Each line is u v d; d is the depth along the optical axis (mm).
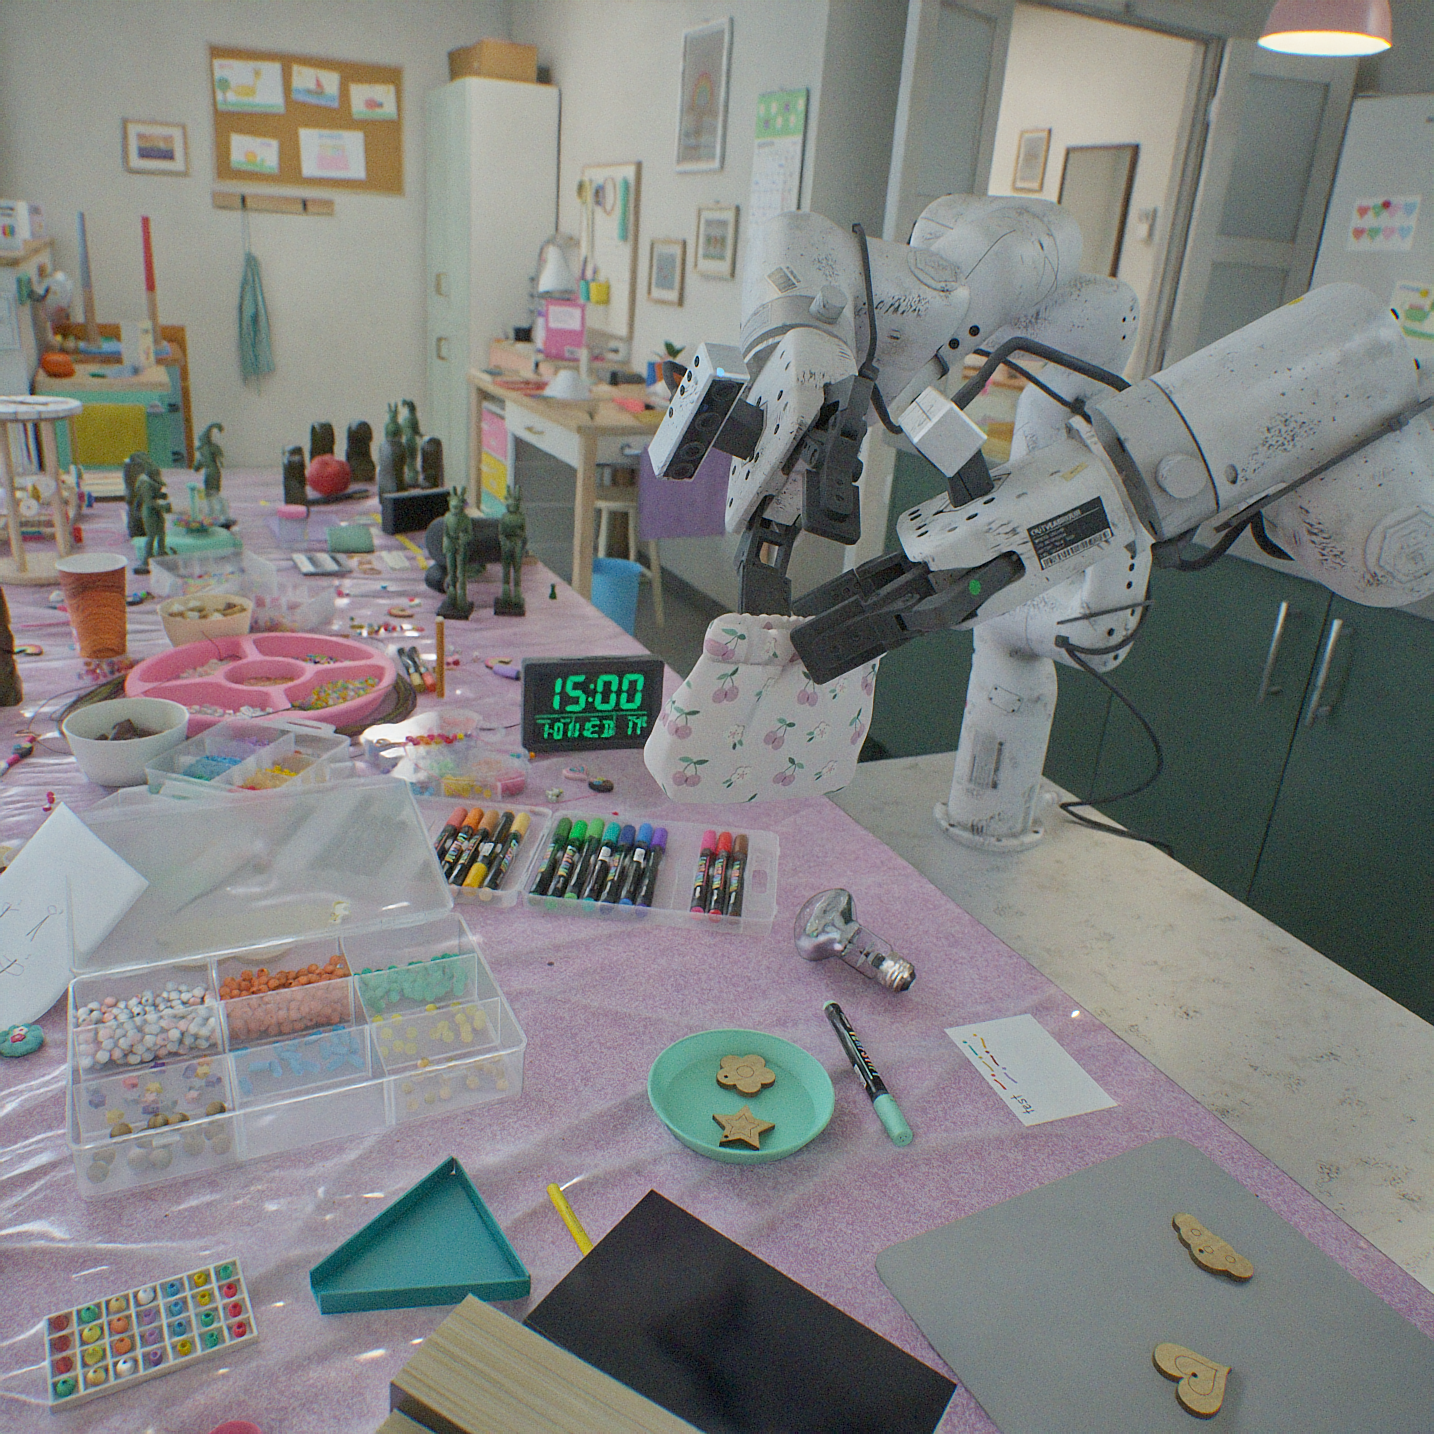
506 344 5240
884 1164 712
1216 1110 901
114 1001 762
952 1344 590
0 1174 648
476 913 941
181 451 4046
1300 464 538
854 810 1352
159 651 1441
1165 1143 743
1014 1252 650
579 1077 766
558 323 4697
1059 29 5223
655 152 4342
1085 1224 673
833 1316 542
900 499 2721
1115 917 1167
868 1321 603
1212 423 527
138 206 5285
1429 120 3150
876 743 2998
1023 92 5474
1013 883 1218
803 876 1037
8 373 3296
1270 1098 919
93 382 3417
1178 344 4136
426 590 1765
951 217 988
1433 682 1618
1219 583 1933
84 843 838
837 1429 490
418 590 1762
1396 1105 920
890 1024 844
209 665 1386
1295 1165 848
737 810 1150
